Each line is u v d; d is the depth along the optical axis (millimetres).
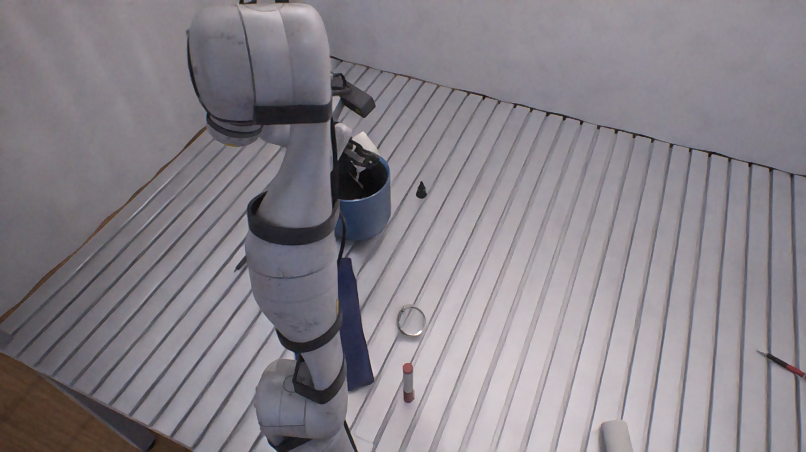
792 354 1015
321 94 436
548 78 1417
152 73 1244
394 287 1121
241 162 1374
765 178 1314
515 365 1006
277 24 408
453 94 1549
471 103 1521
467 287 1119
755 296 1098
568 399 964
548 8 1284
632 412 947
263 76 407
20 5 937
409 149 1399
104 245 1210
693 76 1254
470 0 1352
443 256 1172
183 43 1301
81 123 1113
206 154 1395
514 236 1206
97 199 1216
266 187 1321
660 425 932
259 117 424
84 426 1648
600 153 1380
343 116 1491
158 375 1002
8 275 1072
